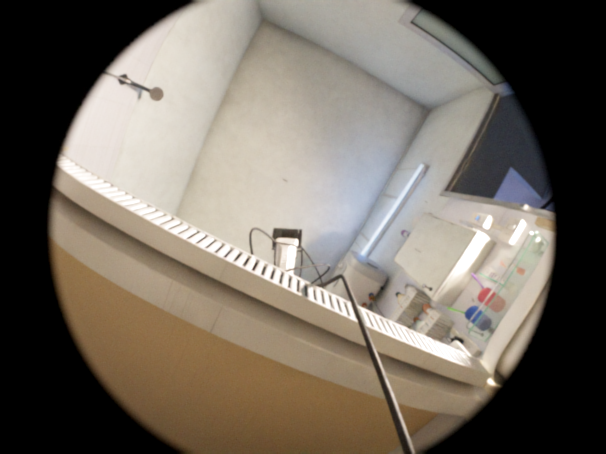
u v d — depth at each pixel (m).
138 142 1.581
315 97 2.520
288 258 0.576
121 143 1.402
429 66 1.790
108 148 1.306
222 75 2.222
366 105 2.538
